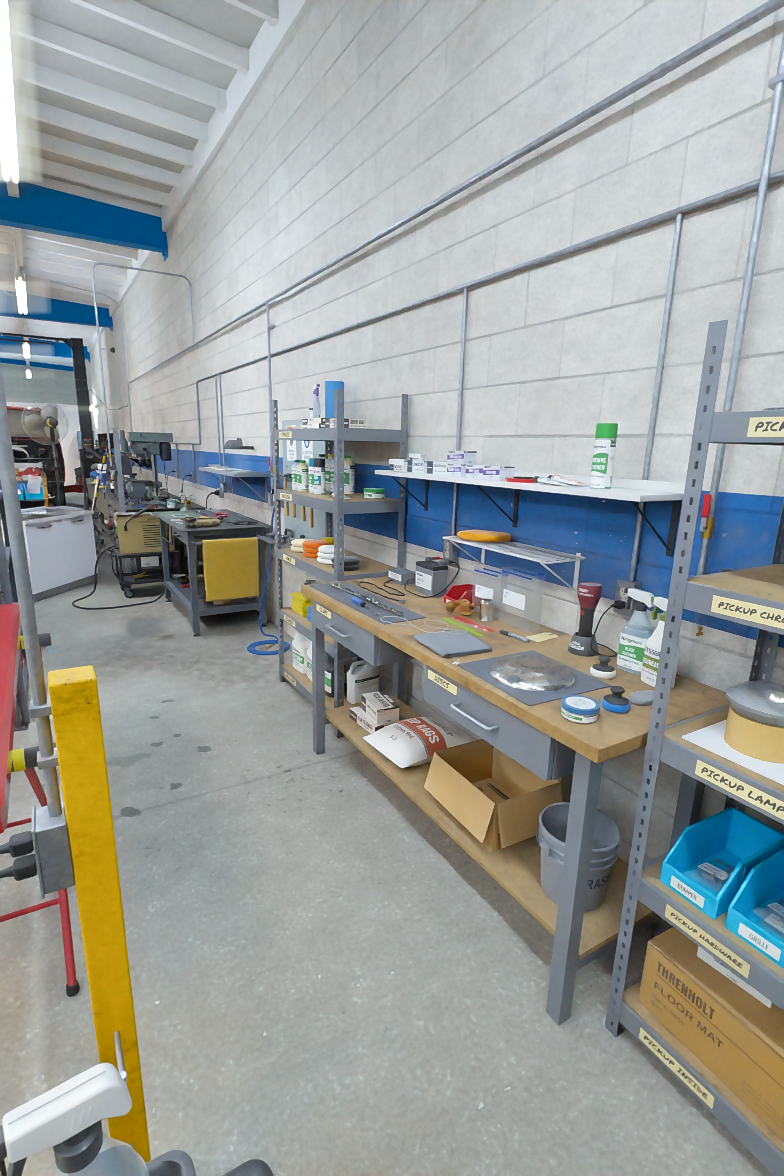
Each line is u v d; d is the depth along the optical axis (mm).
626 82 1784
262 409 4908
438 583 2697
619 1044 1596
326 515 4004
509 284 2299
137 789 2712
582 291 2006
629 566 1966
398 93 2786
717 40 1502
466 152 2427
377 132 2976
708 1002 1401
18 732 3212
